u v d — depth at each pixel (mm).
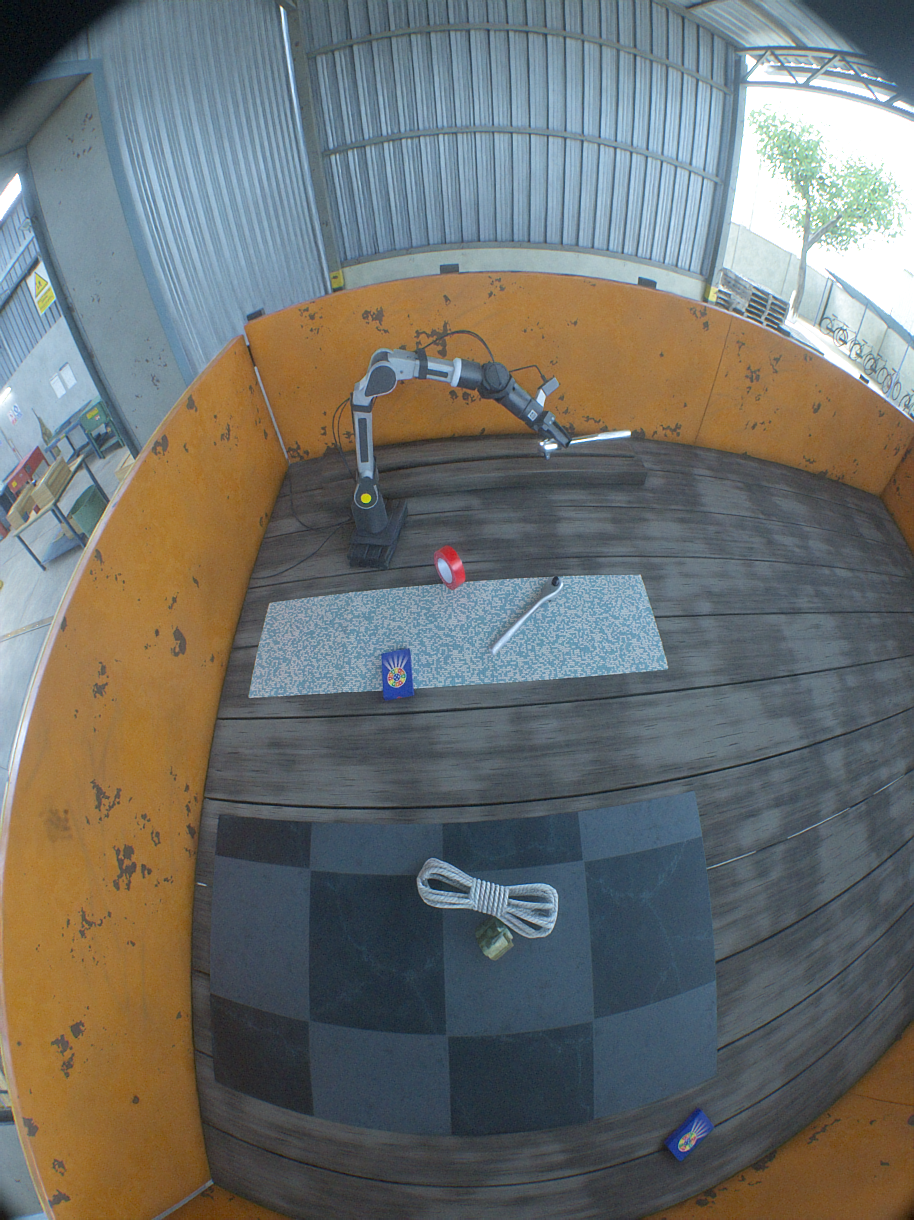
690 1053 472
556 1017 553
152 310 1035
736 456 1240
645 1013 531
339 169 2197
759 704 785
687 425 1195
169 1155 270
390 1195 374
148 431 1542
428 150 2148
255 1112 447
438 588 985
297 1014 564
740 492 1135
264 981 591
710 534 1037
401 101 1648
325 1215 329
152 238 833
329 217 2542
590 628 907
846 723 724
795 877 590
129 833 514
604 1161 387
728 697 802
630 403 1158
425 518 1104
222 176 1102
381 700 859
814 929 522
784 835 638
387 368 664
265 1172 369
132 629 577
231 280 1616
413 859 706
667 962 571
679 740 770
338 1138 439
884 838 556
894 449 941
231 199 1307
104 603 497
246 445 997
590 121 1742
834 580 945
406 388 1132
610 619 915
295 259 2429
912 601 885
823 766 687
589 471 1103
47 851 310
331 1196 360
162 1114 321
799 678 802
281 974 601
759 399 1033
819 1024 405
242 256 1626
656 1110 426
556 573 987
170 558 694
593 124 1765
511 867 689
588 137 1886
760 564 980
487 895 615
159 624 662
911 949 371
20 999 157
